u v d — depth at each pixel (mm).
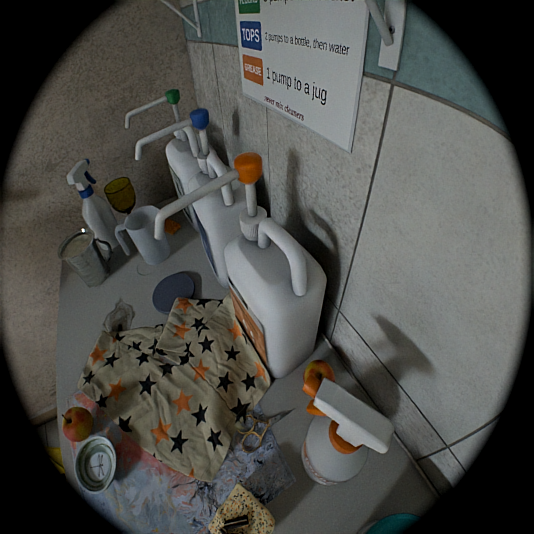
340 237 364
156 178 870
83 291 659
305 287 332
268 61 358
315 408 267
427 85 178
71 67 551
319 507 346
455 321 233
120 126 714
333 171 326
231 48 448
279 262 363
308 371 438
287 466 387
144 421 439
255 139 503
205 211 485
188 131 603
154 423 437
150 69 670
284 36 304
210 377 488
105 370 493
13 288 769
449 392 266
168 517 343
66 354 536
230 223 504
